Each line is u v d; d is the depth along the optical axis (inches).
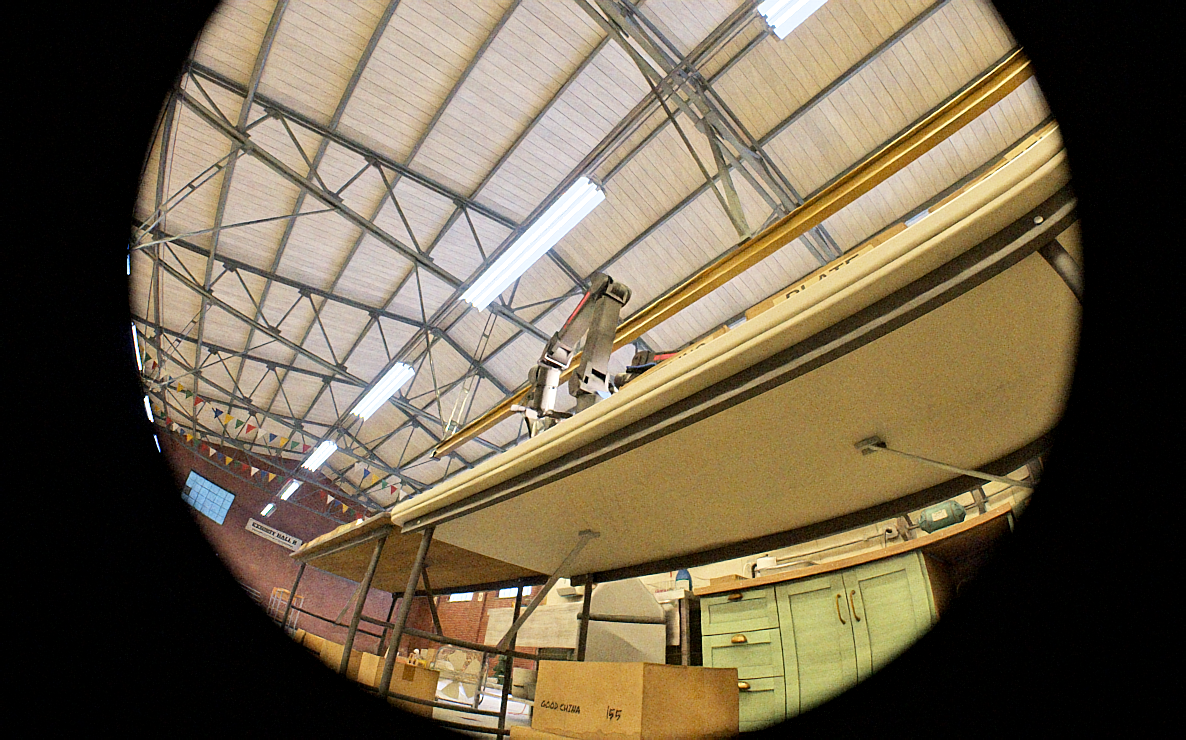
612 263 334.49
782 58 239.37
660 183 298.11
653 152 288.68
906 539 76.76
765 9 115.10
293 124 241.76
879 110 237.57
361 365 478.77
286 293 362.75
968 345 20.06
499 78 242.79
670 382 24.12
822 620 68.73
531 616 121.26
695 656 101.86
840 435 26.42
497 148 280.34
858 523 34.57
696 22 230.98
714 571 114.16
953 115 79.21
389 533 49.76
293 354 442.98
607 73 249.55
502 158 284.67
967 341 19.87
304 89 226.31
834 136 252.41
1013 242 14.66
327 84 226.98
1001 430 25.69
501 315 272.55
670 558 47.06
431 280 377.07
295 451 669.58
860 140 249.04
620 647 59.24
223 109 222.87
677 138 279.78
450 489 38.49
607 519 39.10
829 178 265.53
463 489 36.82
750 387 21.28
